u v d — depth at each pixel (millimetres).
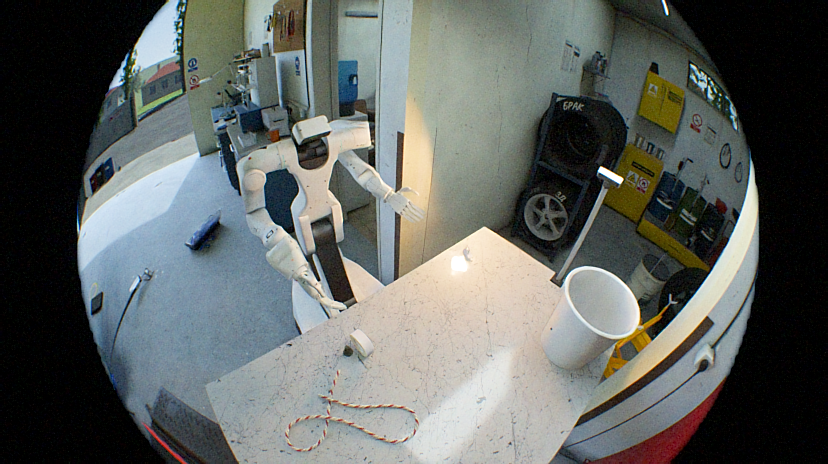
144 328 1302
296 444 527
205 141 3743
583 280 793
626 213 3072
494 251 1199
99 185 3050
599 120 1554
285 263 747
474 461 535
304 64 1672
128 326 1237
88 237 1790
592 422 864
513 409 654
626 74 2585
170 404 948
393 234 1570
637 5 1494
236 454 449
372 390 688
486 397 687
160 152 4206
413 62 963
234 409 559
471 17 1036
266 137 1786
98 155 5906
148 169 3523
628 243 2650
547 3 1294
